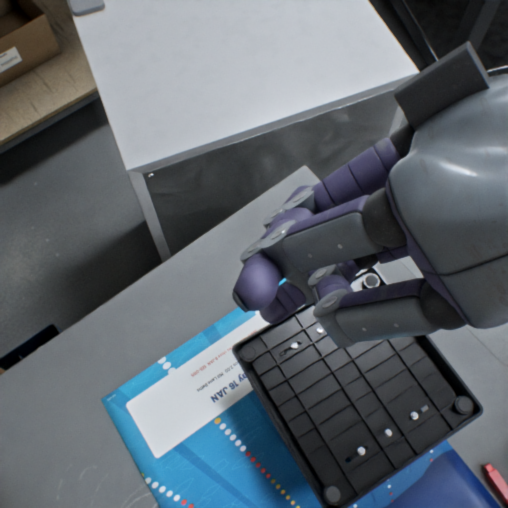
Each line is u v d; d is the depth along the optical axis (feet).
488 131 0.599
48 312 5.121
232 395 1.950
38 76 5.487
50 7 5.934
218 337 2.047
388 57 2.677
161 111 2.563
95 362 2.018
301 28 2.782
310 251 0.733
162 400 1.948
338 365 1.775
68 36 5.729
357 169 0.837
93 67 2.700
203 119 2.535
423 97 0.656
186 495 1.806
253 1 2.881
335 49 2.710
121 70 2.686
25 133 5.270
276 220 0.879
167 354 2.024
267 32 2.776
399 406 1.713
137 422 1.916
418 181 0.590
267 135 2.601
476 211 0.558
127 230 5.493
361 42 2.727
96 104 6.242
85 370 2.005
